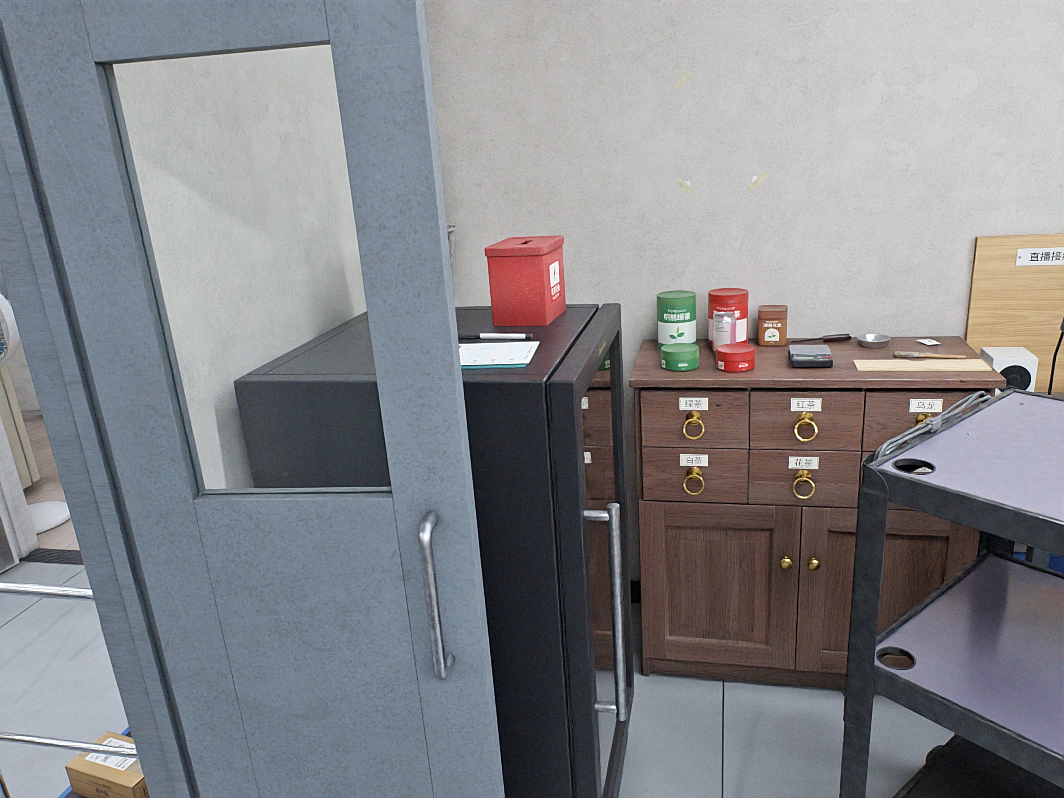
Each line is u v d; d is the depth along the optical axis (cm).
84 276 108.7
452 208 257.2
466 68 242.1
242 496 118.2
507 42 237.0
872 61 217.6
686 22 224.6
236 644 126.0
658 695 241.0
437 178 100.3
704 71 227.7
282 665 126.3
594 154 241.9
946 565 214.6
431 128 98.0
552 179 247.1
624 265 250.8
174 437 115.2
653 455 223.1
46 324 118.0
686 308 232.8
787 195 233.5
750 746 218.9
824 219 233.4
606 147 240.4
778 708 232.2
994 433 145.8
